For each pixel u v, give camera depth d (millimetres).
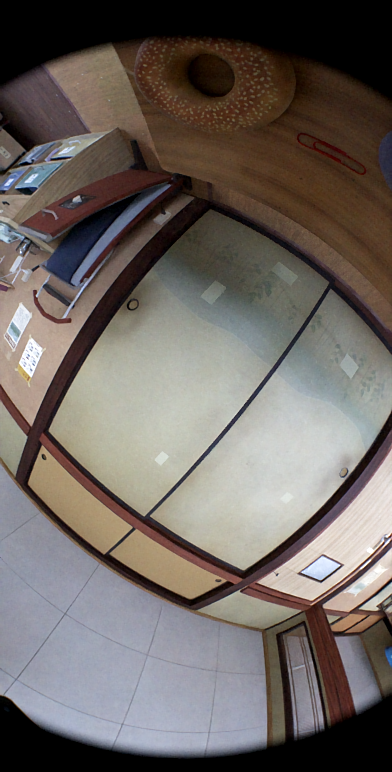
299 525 962
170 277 932
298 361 910
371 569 838
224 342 922
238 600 1016
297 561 936
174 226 881
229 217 854
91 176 602
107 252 777
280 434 949
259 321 890
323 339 879
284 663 522
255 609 1006
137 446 1021
